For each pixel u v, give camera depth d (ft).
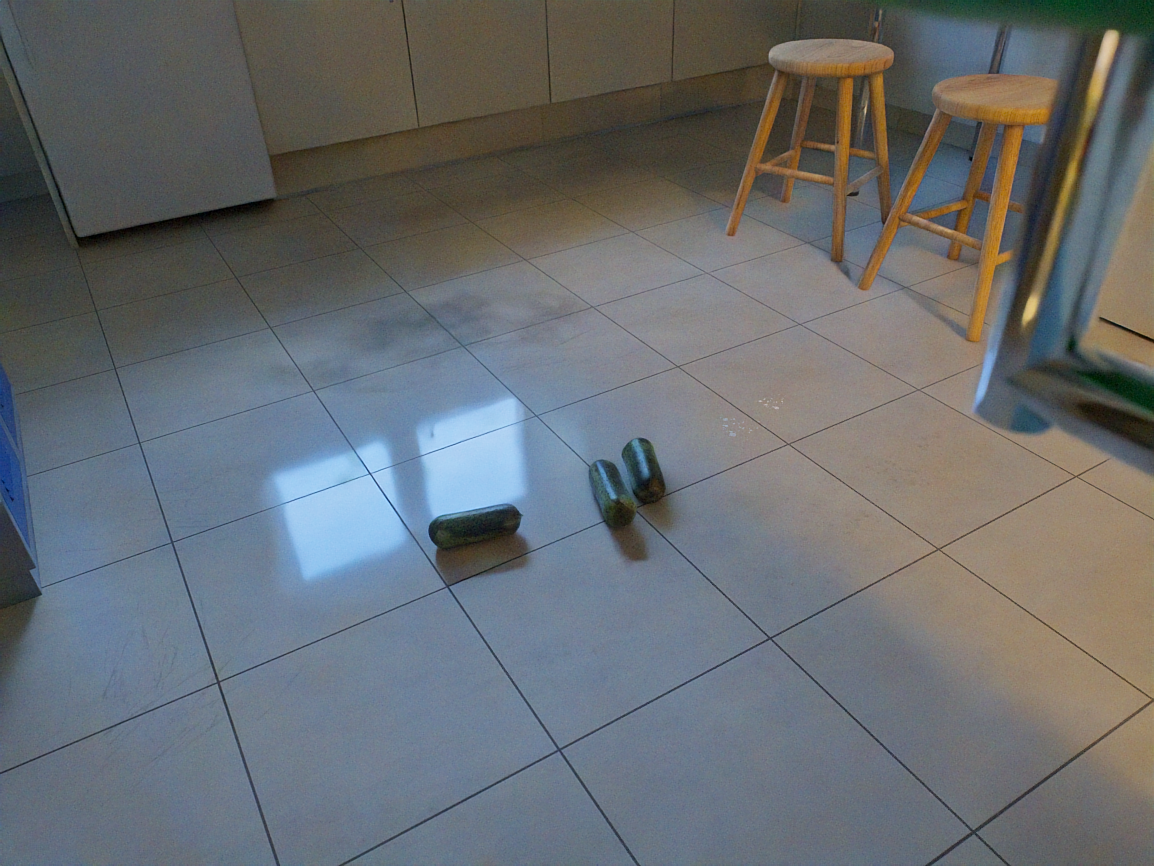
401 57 8.620
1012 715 3.526
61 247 8.009
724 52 10.527
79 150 7.490
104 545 4.569
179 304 6.934
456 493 4.831
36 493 4.958
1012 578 4.155
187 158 7.951
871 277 6.661
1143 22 0.527
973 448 5.015
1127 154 0.859
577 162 9.549
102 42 7.208
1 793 3.386
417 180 9.229
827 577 4.201
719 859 3.076
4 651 3.987
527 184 9.009
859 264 7.129
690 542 4.438
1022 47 8.610
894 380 5.647
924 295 6.630
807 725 3.519
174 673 3.848
